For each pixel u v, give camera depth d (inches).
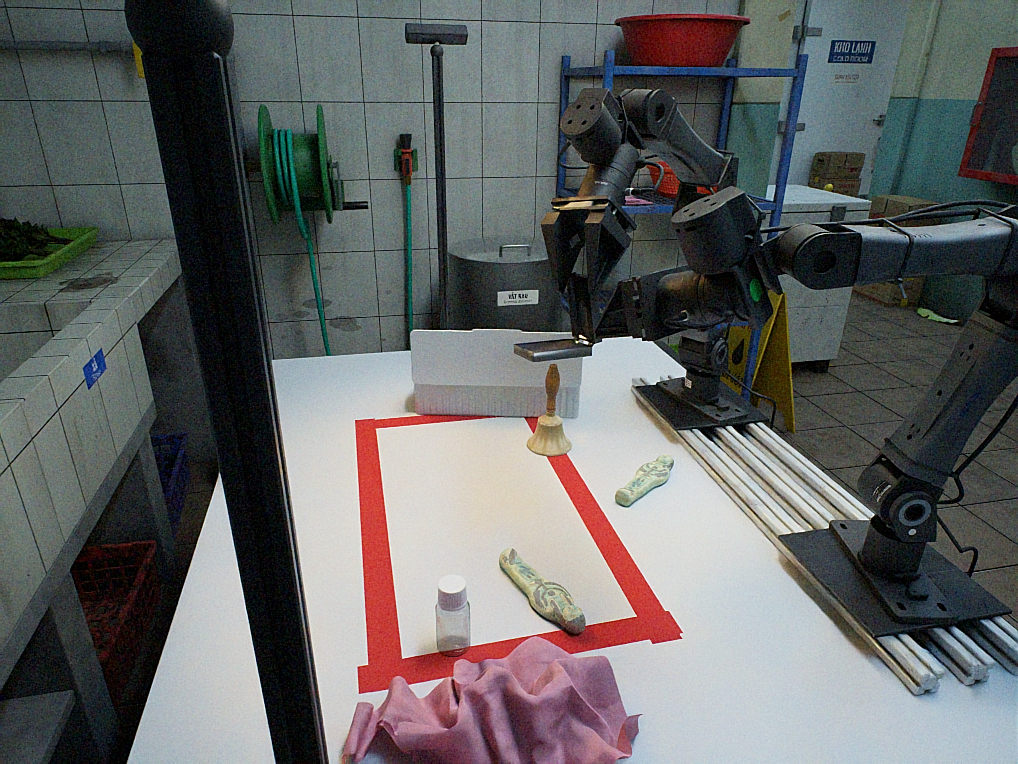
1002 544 83.32
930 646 30.91
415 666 29.91
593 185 34.77
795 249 26.64
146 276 72.38
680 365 62.45
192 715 27.51
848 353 142.73
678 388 53.24
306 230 85.13
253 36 82.92
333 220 93.58
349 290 97.95
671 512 40.91
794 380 129.40
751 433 49.14
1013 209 28.02
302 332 98.96
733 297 26.81
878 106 229.63
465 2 86.29
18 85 79.91
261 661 10.71
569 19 89.67
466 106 91.30
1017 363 28.30
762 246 26.26
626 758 25.93
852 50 219.94
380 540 38.14
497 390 51.51
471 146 93.51
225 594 34.02
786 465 45.16
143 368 68.27
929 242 26.11
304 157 79.18
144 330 90.30
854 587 32.80
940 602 31.34
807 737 26.84
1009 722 27.55
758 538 38.63
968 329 29.60
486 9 87.12
